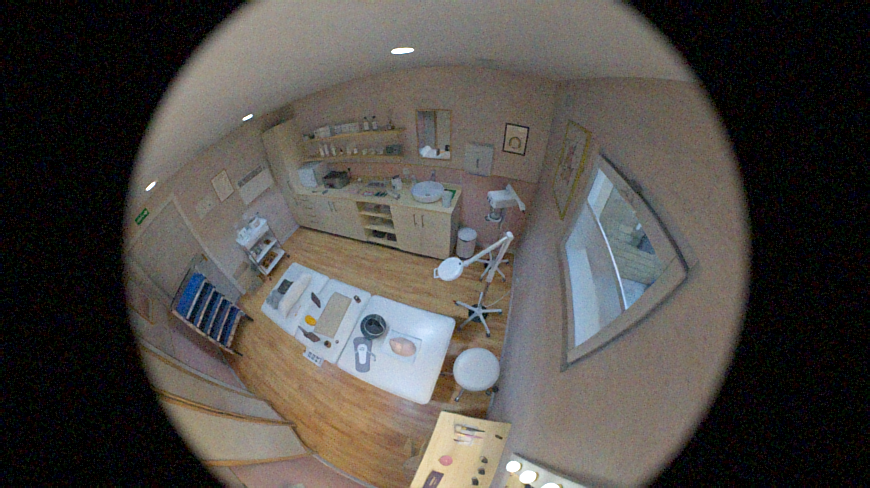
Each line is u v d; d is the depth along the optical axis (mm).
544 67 702
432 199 2047
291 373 1554
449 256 2538
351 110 1878
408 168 2309
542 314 1088
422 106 1703
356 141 2203
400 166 2328
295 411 1250
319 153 2474
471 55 767
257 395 1229
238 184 1755
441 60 998
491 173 2051
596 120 585
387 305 1572
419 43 520
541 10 132
